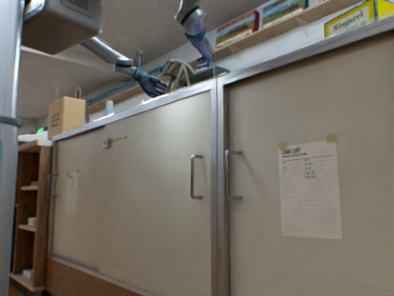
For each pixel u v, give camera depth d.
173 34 4.583
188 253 1.091
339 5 3.087
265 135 0.924
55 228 2.017
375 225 0.698
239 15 4.094
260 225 0.912
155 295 1.197
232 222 0.987
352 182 0.740
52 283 1.928
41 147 2.071
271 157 0.904
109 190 1.519
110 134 1.555
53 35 1.005
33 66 5.753
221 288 0.968
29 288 2.022
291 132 0.864
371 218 0.705
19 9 0.869
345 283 0.733
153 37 4.674
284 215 0.859
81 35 1.003
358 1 3.022
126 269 1.360
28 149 2.247
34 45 1.072
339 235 0.751
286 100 0.883
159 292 1.187
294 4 3.448
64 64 5.181
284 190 0.865
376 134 0.711
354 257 0.724
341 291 0.738
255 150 0.946
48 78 6.330
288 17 3.325
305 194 0.820
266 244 0.893
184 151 1.148
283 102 0.889
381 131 0.704
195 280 1.056
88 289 1.589
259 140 0.938
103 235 1.526
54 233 2.023
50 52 1.123
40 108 8.489
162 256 1.191
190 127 1.134
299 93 0.856
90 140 1.753
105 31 4.516
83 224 1.734
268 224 0.893
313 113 0.822
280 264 0.857
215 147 1.032
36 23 0.936
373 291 0.690
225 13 4.052
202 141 1.084
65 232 1.900
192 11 1.092
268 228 0.892
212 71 4.135
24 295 2.229
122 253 1.392
